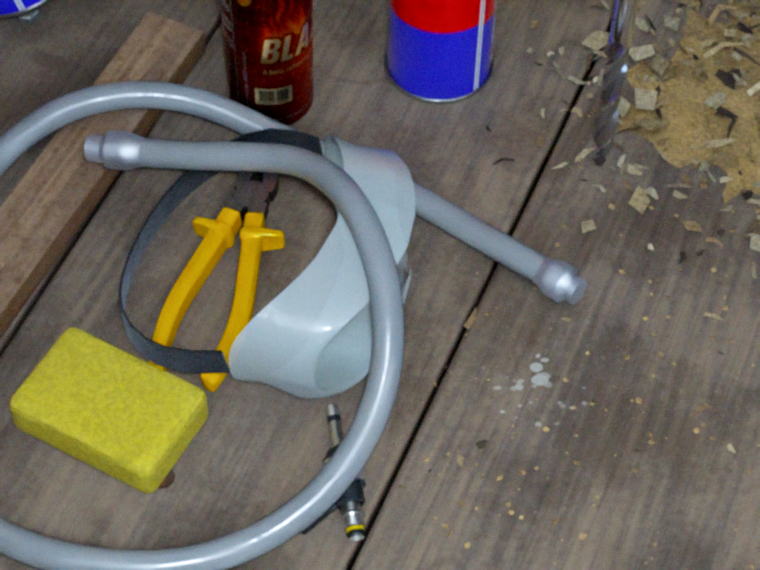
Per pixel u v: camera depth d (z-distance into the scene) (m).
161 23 1.119
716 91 1.109
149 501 0.942
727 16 1.153
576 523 0.937
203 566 0.901
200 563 0.900
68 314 1.011
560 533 0.934
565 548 0.929
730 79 1.113
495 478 0.952
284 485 0.949
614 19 0.990
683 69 1.124
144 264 1.032
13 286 1.000
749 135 1.091
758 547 0.931
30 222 1.026
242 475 0.952
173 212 1.055
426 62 1.080
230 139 1.088
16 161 1.075
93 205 1.053
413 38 1.069
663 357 0.999
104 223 1.049
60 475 0.951
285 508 0.911
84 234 1.045
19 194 1.038
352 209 0.940
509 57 1.131
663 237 1.048
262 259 1.036
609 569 0.922
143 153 1.027
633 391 0.986
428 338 1.005
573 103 1.120
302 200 1.062
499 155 1.084
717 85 1.111
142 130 1.080
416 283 1.027
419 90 1.102
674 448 0.965
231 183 1.068
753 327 1.012
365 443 0.912
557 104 1.108
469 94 1.108
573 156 1.083
